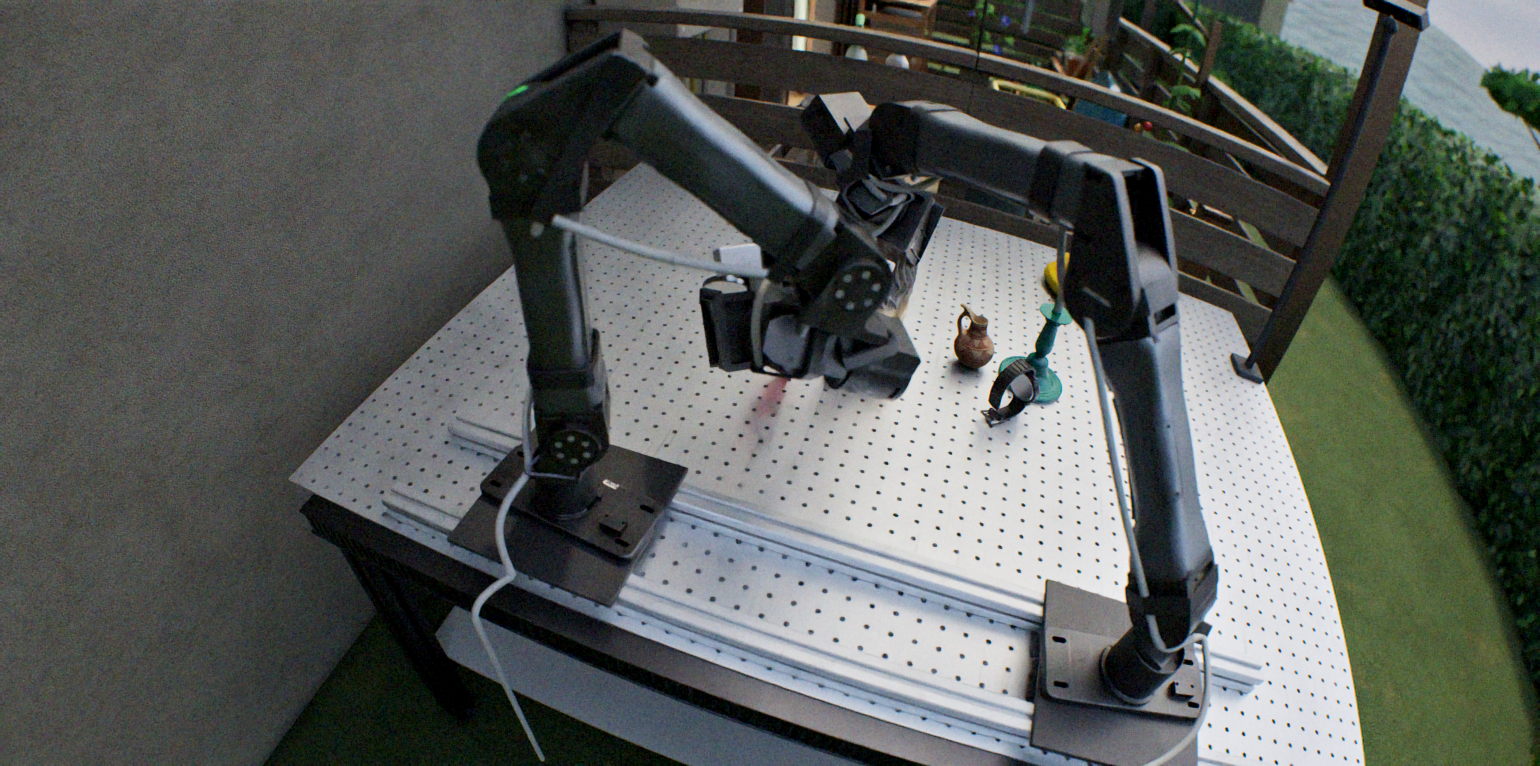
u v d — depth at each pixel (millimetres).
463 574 670
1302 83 3329
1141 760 459
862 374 535
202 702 1000
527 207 423
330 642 1330
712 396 855
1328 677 509
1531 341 1166
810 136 634
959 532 694
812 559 666
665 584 668
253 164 835
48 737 683
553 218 412
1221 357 943
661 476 710
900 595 649
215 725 1037
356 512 724
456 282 1410
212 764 1039
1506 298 1323
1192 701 480
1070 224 413
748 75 1335
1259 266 1044
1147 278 380
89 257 636
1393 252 2288
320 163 956
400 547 694
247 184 839
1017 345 941
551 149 384
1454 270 1716
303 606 1225
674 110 383
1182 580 412
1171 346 394
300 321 1036
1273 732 481
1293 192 1121
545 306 487
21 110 471
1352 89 2674
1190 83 1864
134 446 785
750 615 598
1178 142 1783
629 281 1055
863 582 654
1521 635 1062
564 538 654
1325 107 2949
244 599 1066
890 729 546
